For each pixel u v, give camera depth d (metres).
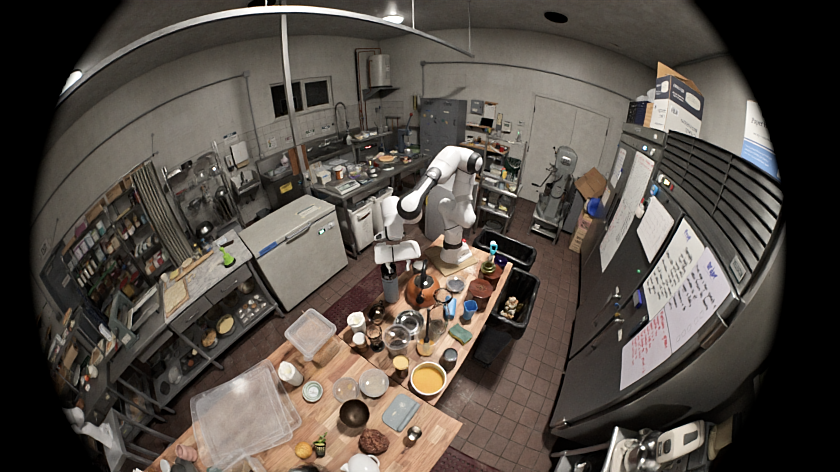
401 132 3.062
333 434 0.641
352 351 0.945
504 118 3.462
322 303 2.254
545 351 1.715
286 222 1.926
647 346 0.530
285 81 1.575
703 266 0.283
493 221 3.251
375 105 4.734
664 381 0.339
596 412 0.689
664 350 0.397
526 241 3.029
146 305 0.976
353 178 2.490
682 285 0.407
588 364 1.051
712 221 0.253
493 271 1.153
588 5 0.695
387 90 4.485
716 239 0.226
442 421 0.694
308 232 1.993
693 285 0.330
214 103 1.980
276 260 1.784
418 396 0.800
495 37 2.531
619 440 0.449
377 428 0.675
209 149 2.274
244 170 2.968
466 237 3.016
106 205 0.858
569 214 2.956
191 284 1.227
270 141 3.145
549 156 3.327
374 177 2.558
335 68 3.394
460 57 3.157
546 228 3.095
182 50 0.925
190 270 1.332
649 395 0.398
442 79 3.663
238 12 0.385
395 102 4.616
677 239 0.501
